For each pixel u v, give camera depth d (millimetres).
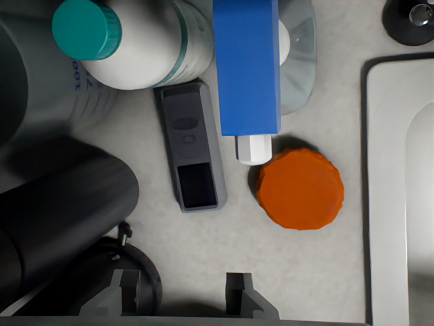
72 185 404
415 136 588
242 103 216
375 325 472
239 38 210
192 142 465
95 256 495
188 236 507
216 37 212
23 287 323
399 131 436
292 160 447
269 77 211
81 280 441
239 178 485
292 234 484
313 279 488
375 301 467
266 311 257
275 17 222
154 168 501
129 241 521
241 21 209
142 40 315
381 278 462
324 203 449
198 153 466
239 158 226
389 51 438
